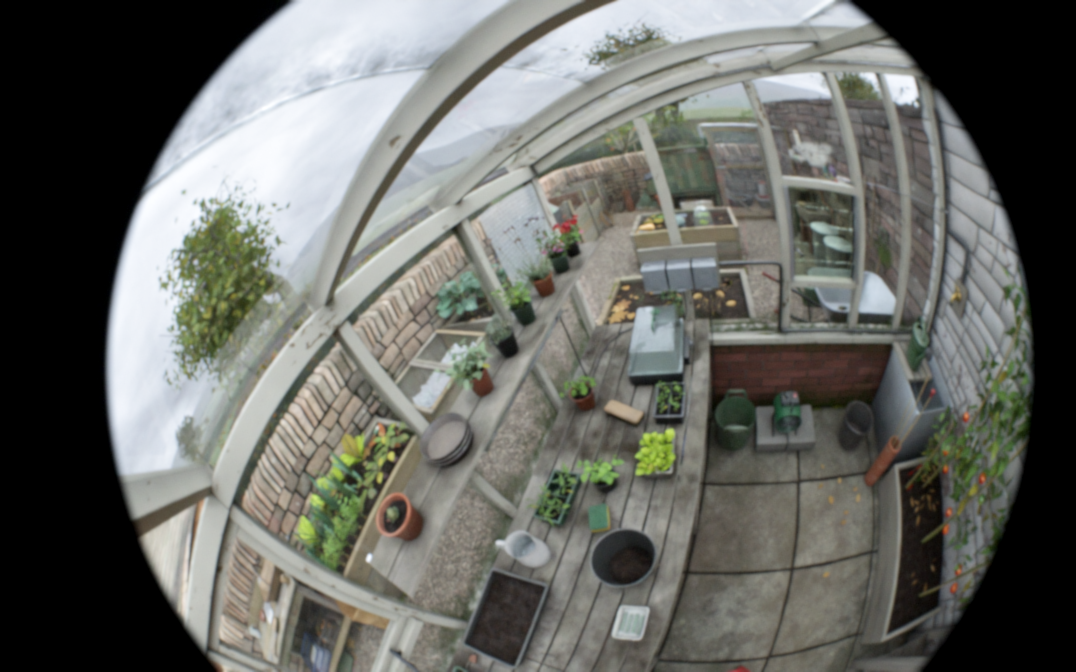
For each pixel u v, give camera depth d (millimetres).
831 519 1164
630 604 769
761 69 547
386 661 484
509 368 954
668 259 1481
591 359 1693
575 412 1481
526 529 1099
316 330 541
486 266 1111
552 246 1259
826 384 1598
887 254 853
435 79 182
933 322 793
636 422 1255
